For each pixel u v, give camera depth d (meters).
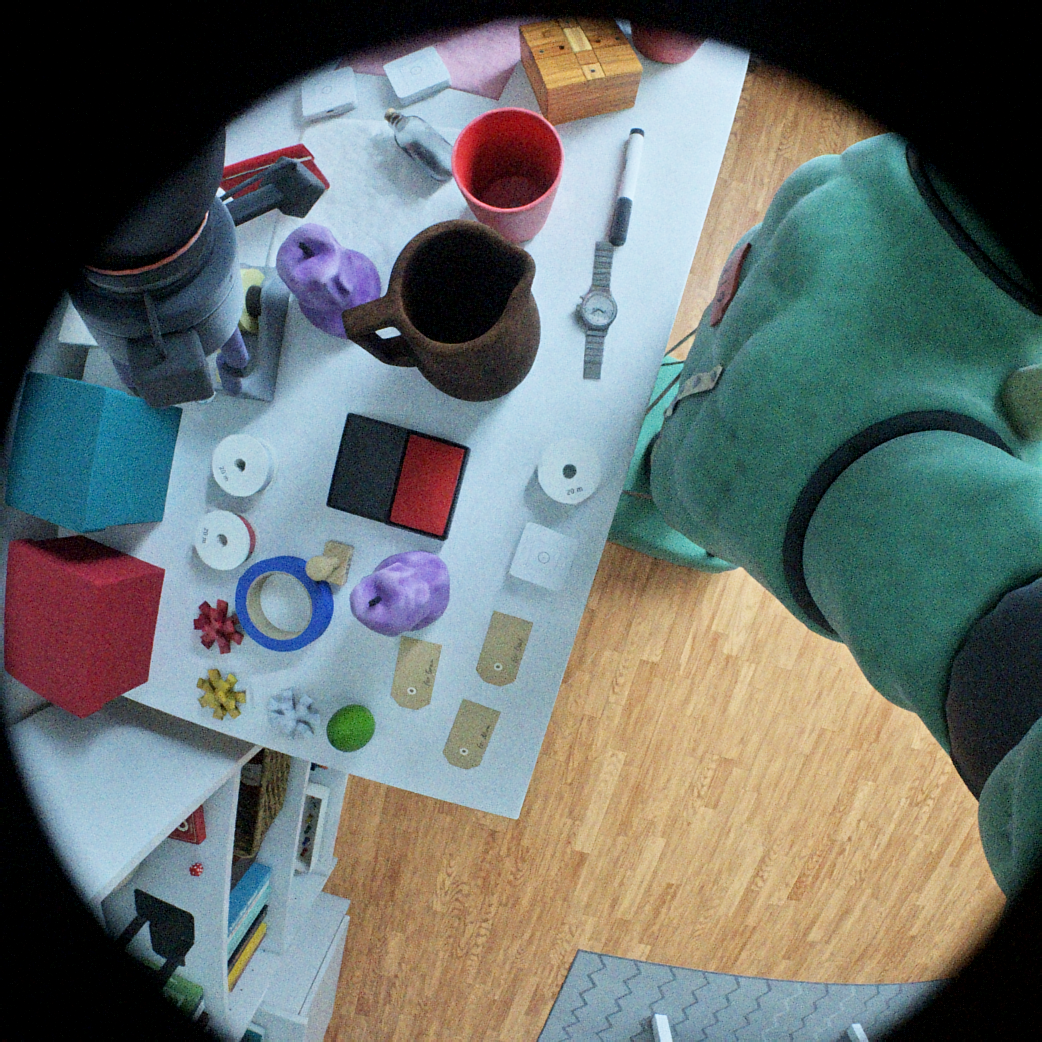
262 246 0.509
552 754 1.420
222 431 0.545
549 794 1.443
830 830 1.478
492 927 1.528
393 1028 1.618
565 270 0.519
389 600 0.468
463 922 1.524
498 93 0.482
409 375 0.537
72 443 0.424
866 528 0.249
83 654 0.471
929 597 0.219
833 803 1.460
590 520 0.566
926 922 1.564
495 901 1.509
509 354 0.411
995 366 0.285
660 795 1.446
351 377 0.537
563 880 1.496
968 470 0.215
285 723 0.581
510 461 0.554
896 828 1.483
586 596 0.581
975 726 0.166
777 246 0.320
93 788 0.512
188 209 0.144
